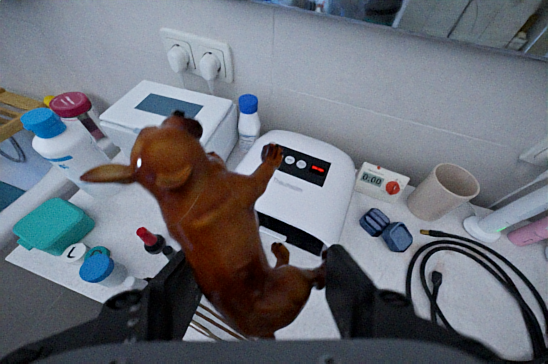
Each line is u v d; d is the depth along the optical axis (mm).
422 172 497
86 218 361
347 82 401
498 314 342
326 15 309
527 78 314
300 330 313
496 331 329
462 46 311
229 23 390
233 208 94
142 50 496
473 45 283
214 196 90
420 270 368
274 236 384
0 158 1100
